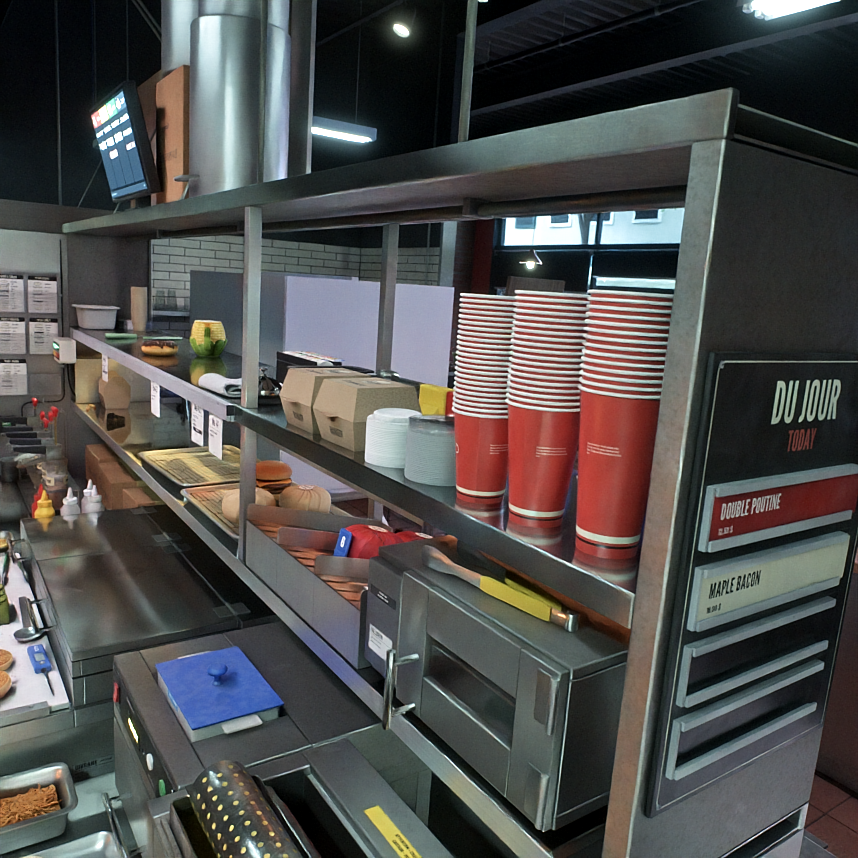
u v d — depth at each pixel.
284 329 3.143
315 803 0.981
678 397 0.592
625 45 6.045
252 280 1.369
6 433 2.610
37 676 1.588
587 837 0.779
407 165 0.898
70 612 1.667
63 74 5.182
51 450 2.488
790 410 0.658
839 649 2.812
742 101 6.722
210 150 1.621
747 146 0.563
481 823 1.394
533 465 0.789
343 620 1.114
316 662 1.386
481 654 0.829
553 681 0.724
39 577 1.896
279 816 0.871
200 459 2.177
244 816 0.794
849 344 0.707
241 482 1.449
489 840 1.376
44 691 1.534
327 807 0.950
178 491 1.908
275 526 1.433
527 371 0.773
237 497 1.619
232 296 3.597
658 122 0.594
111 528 2.221
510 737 0.895
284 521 1.482
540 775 0.748
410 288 3.464
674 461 0.599
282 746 1.129
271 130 1.649
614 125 0.631
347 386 1.116
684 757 0.671
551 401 0.768
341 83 6.339
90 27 4.746
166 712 1.196
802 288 0.643
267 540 1.352
